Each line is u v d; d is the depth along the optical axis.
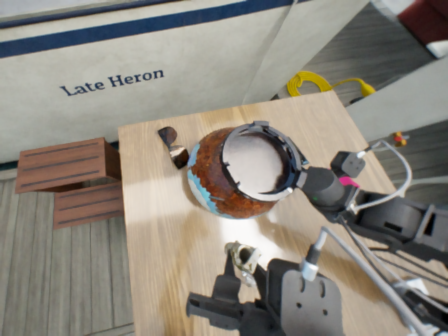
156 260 0.441
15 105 0.840
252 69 1.098
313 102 0.617
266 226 0.471
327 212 0.304
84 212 1.041
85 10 0.534
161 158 0.538
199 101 1.280
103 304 1.117
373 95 0.957
